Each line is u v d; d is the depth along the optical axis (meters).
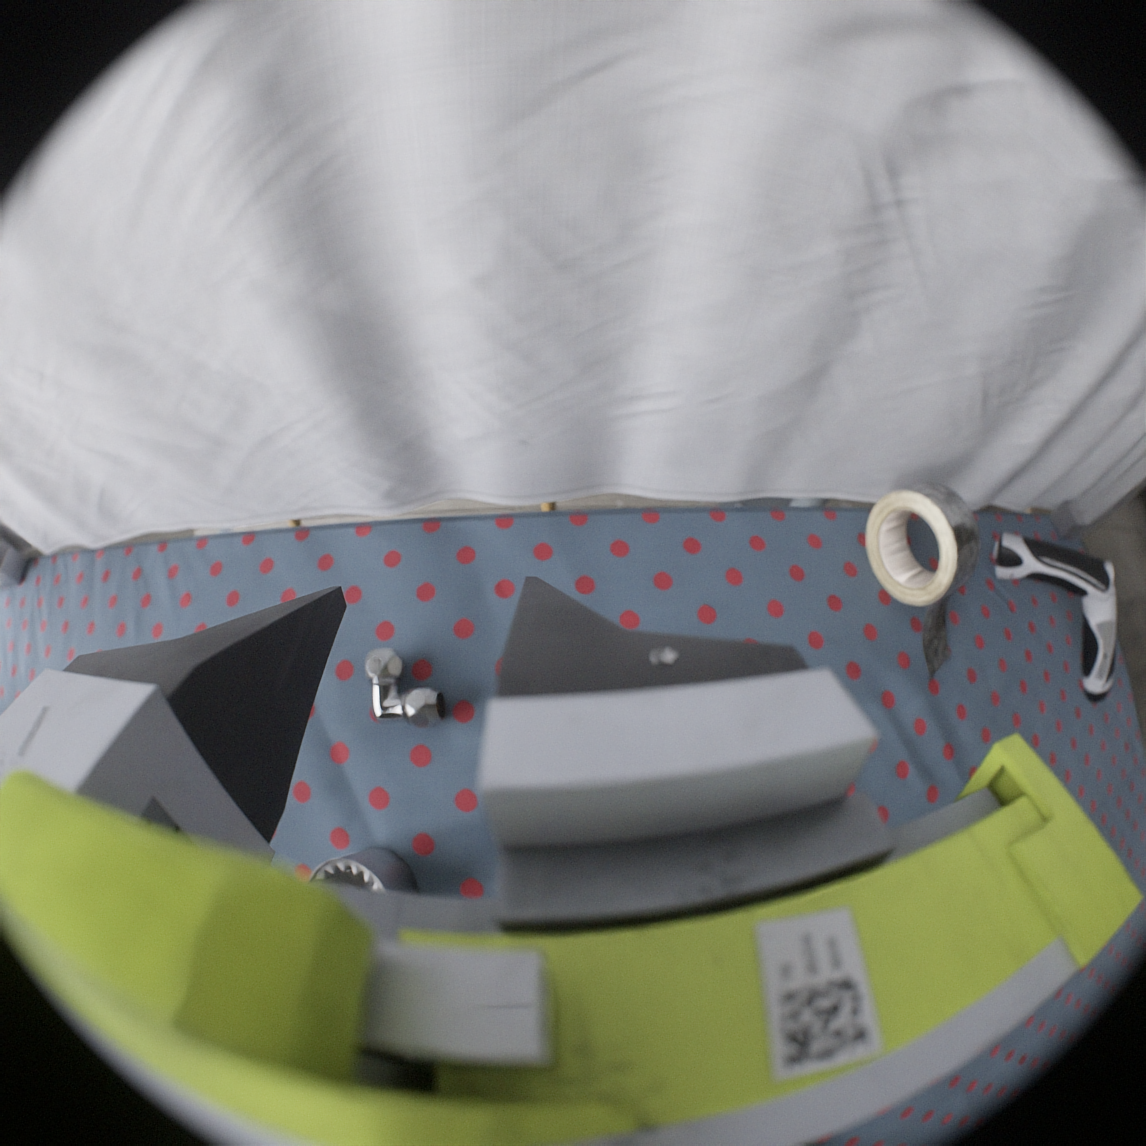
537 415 0.253
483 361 0.213
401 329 0.195
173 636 0.256
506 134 0.114
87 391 0.153
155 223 0.099
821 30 0.066
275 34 0.054
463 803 0.232
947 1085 0.106
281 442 0.240
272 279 0.144
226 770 0.052
